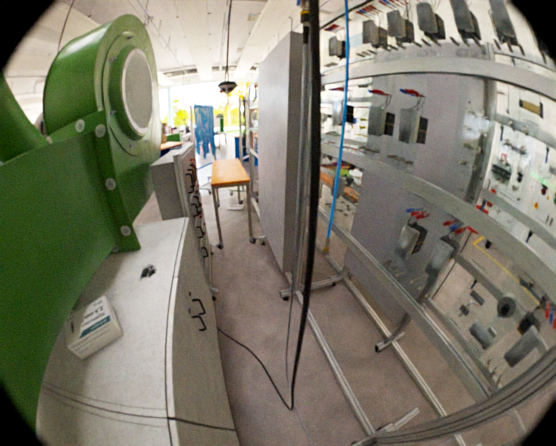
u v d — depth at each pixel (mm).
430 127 642
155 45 5897
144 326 444
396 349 1054
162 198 1047
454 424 200
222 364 1078
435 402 637
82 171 409
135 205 866
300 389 954
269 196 1517
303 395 918
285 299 1590
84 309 360
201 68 10160
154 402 267
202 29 4677
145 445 160
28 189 170
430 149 679
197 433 299
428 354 1036
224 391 832
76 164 371
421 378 820
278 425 745
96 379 251
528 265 150
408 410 709
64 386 168
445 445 356
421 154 735
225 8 4153
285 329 1353
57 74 222
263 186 1682
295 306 1543
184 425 267
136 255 716
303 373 1052
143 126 868
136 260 689
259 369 1071
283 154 1055
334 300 1593
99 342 332
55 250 274
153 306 512
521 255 168
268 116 1228
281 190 1191
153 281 603
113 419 181
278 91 960
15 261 121
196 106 2816
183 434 237
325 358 1142
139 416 222
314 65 145
